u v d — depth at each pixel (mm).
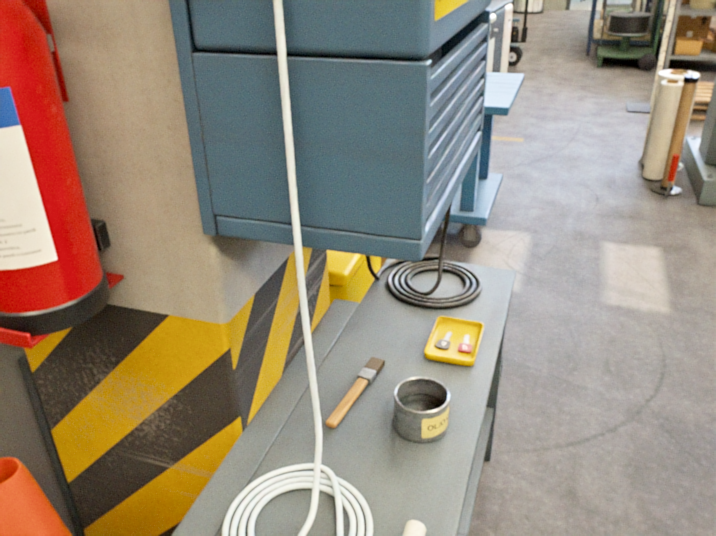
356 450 945
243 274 917
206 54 681
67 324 782
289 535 816
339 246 739
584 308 2300
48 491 1287
